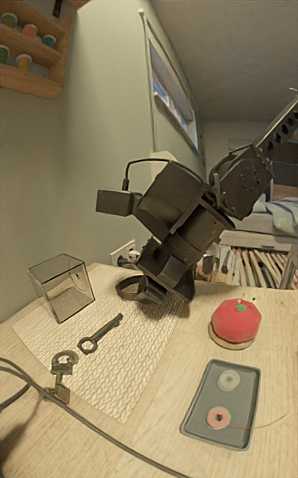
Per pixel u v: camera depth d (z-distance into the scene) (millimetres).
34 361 126
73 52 170
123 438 64
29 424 56
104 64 269
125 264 505
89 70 238
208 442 52
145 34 378
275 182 2407
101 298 256
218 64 1009
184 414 83
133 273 335
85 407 88
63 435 57
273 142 148
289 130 137
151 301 204
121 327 193
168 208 173
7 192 183
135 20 269
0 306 179
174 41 728
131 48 337
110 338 175
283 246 1326
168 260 189
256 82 1159
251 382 97
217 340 154
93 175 371
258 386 86
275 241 1356
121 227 522
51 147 240
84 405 90
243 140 2793
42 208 256
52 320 197
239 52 717
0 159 155
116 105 382
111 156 421
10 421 50
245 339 134
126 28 258
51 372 112
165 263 192
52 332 174
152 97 529
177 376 124
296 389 70
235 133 2809
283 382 83
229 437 54
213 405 86
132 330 188
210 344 157
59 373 113
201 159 2539
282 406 62
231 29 445
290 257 451
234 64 938
